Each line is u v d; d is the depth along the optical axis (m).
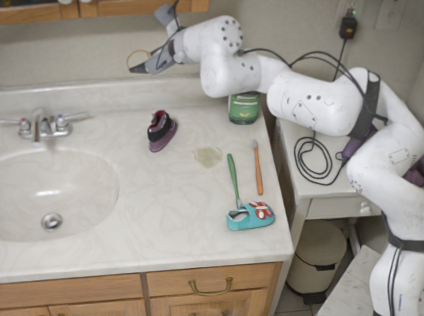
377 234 2.085
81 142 1.509
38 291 1.386
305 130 1.603
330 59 1.544
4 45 1.360
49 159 1.522
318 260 2.011
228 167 1.489
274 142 1.771
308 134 1.596
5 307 1.437
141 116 1.569
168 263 1.332
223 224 1.395
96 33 1.375
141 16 1.350
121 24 1.362
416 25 1.460
